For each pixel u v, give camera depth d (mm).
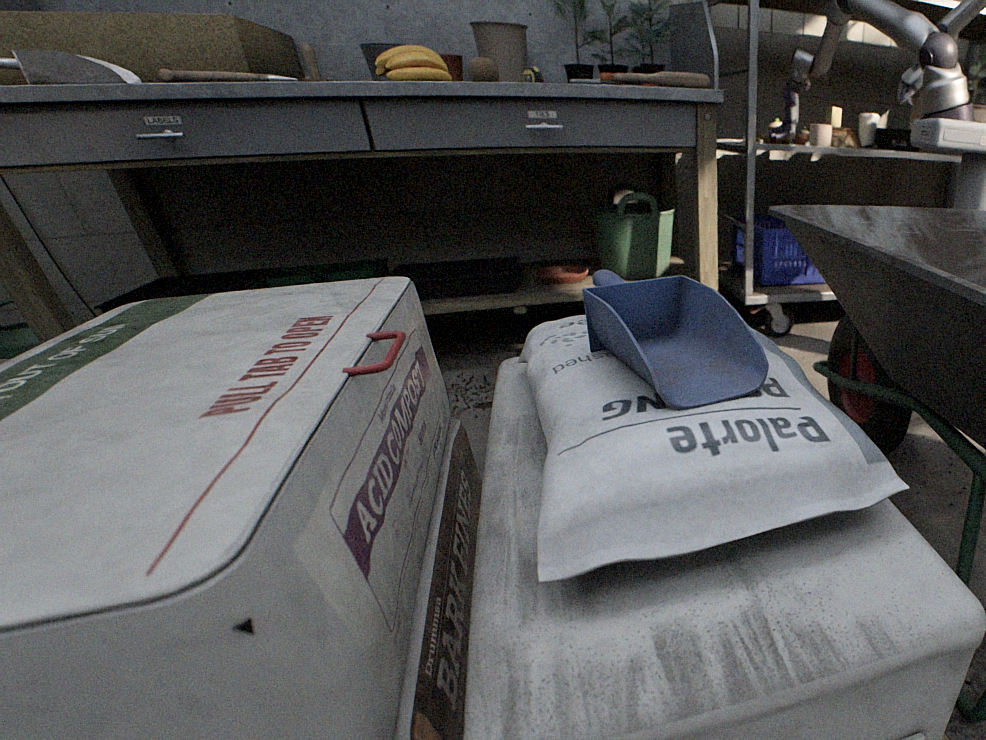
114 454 324
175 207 1733
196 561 256
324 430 389
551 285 1952
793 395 558
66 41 1169
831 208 1137
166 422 363
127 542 259
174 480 305
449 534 664
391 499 493
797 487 498
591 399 524
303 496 338
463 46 1813
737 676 403
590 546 437
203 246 1821
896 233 1169
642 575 482
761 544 526
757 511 488
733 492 473
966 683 915
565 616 437
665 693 386
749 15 1593
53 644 225
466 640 624
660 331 649
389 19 1695
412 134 1395
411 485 569
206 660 260
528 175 2127
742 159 2402
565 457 453
